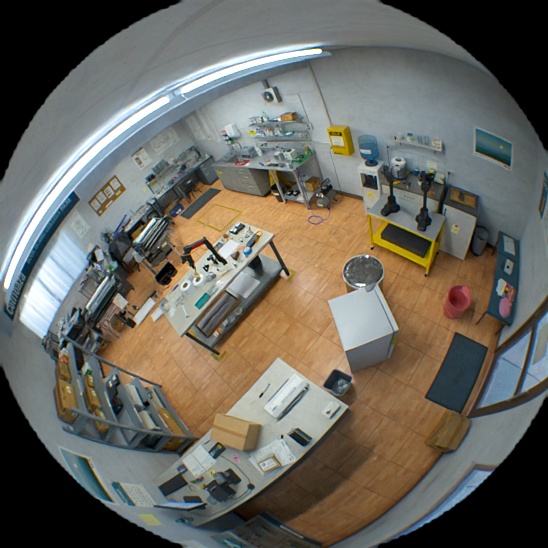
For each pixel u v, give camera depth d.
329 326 2.749
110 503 0.391
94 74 0.105
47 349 3.745
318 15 0.220
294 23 0.288
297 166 3.538
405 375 2.066
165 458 1.824
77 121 0.232
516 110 0.550
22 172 0.134
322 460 1.786
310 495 1.517
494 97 0.778
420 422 1.671
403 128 2.214
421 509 0.579
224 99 3.691
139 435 1.586
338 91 2.336
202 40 0.241
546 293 0.765
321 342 2.661
